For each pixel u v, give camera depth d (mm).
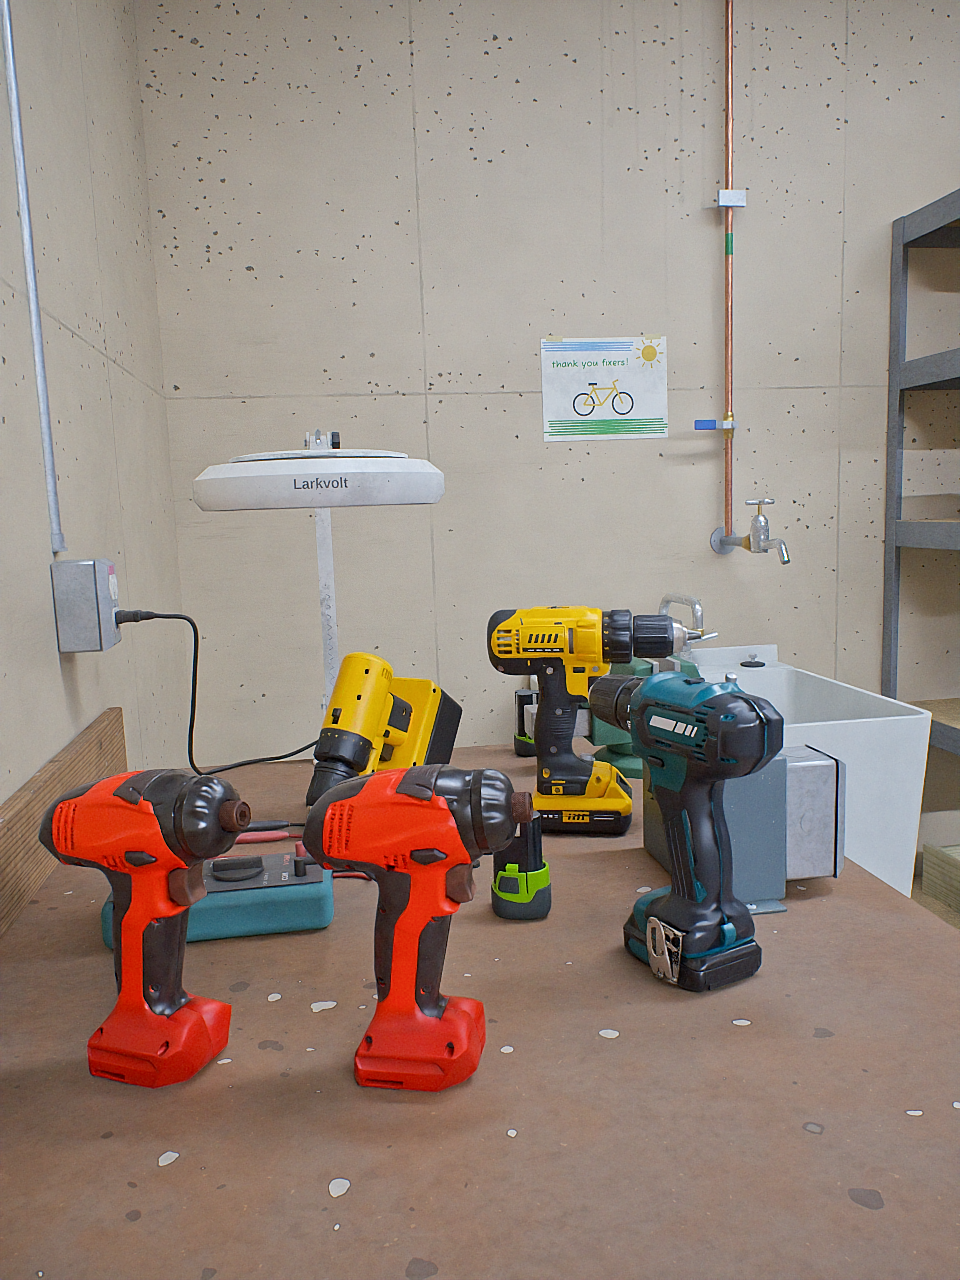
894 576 2195
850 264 2123
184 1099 556
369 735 1008
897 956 696
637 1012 632
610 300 2047
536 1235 442
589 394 2065
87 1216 465
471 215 1977
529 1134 514
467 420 2032
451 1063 546
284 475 637
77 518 1184
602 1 1962
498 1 1930
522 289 2014
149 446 1719
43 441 1052
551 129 1980
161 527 1796
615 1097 543
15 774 901
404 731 1084
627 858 906
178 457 1948
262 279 1928
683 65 2006
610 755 1202
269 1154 505
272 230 1919
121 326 1529
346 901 830
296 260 1934
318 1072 578
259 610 2015
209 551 1982
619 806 961
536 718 992
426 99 1933
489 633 972
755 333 2109
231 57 1864
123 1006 583
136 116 1786
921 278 2154
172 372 1924
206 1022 584
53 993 686
